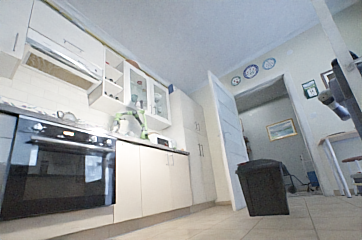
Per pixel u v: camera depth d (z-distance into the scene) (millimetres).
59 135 1067
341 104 1585
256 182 1438
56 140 996
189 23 2365
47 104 1575
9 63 1264
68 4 1988
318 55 2498
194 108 3206
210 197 2815
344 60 1216
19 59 1242
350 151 2114
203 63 3125
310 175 3159
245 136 4635
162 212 1783
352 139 2065
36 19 1405
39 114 1012
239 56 3069
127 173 1469
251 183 1459
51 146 1016
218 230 1078
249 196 1440
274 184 1359
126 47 2603
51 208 942
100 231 1216
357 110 1335
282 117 4397
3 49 1174
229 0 2153
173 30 2434
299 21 2566
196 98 3766
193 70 3269
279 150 4310
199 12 2242
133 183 1494
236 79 3232
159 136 2269
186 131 2710
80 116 1801
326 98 1684
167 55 2845
